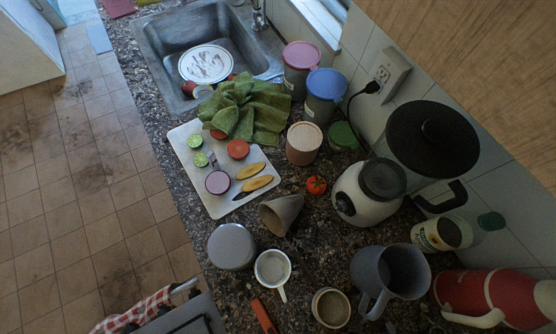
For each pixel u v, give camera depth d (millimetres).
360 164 625
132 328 670
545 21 117
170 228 1579
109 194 1659
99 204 1630
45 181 1685
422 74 530
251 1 1099
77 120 1889
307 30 838
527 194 449
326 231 698
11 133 1829
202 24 1140
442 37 162
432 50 171
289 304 622
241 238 534
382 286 500
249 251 524
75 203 1629
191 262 1500
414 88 563
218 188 695
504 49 136
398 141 396
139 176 1718
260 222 703
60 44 2206
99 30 2284
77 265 1478
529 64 129
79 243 1528
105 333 744
